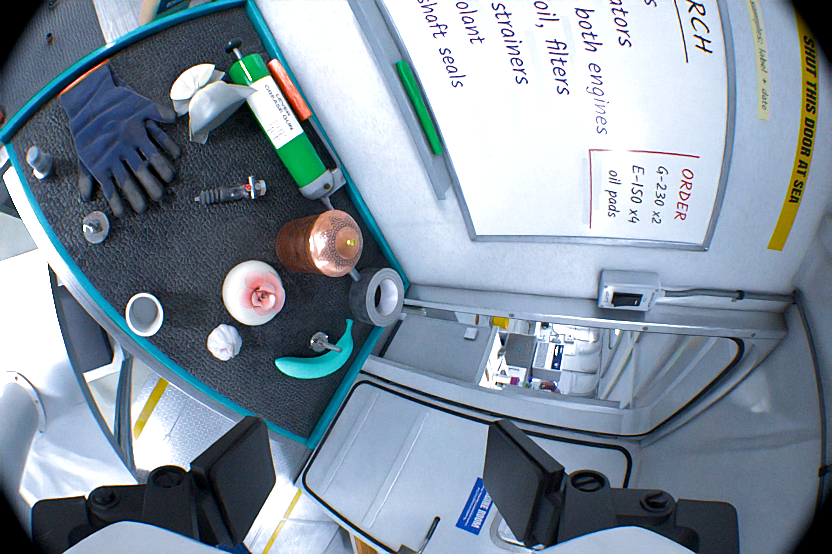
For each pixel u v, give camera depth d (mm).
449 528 946
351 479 1309
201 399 305
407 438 1401
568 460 982
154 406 730
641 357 1294
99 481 126
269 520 1146
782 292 157
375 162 445
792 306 137
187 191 258
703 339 548
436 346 1951
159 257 234
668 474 494
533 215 380
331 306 495
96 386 485
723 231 211
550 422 1141
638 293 345
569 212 345
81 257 136
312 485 1332
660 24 102
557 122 260
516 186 358
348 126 404
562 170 305
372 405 1653
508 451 69
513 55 221
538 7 162
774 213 125
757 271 191
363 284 516
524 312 502
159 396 762
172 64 180
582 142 262
